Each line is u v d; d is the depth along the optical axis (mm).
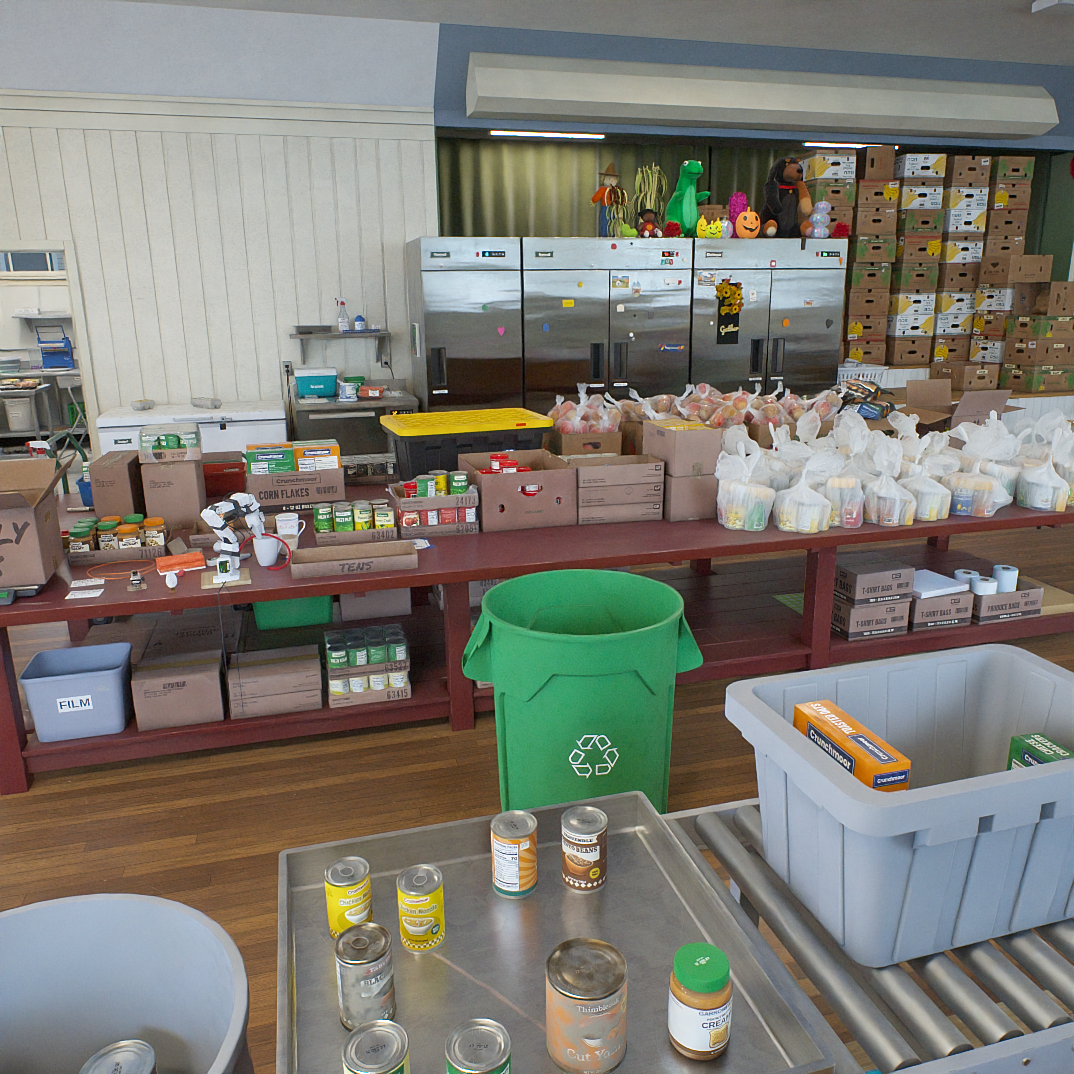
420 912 1252
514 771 2706
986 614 4167
